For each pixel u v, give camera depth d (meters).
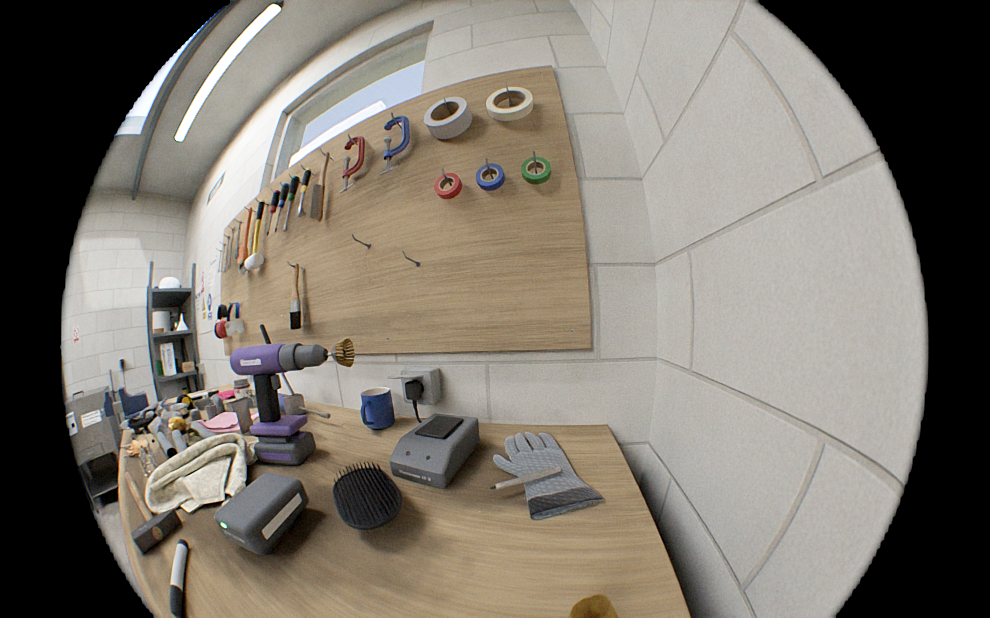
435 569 0.182
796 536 0.069
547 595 0.148
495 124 0.447
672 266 0.361
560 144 0.423
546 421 0.535
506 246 0.485
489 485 0.328
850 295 0.054
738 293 0.200
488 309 0.512
